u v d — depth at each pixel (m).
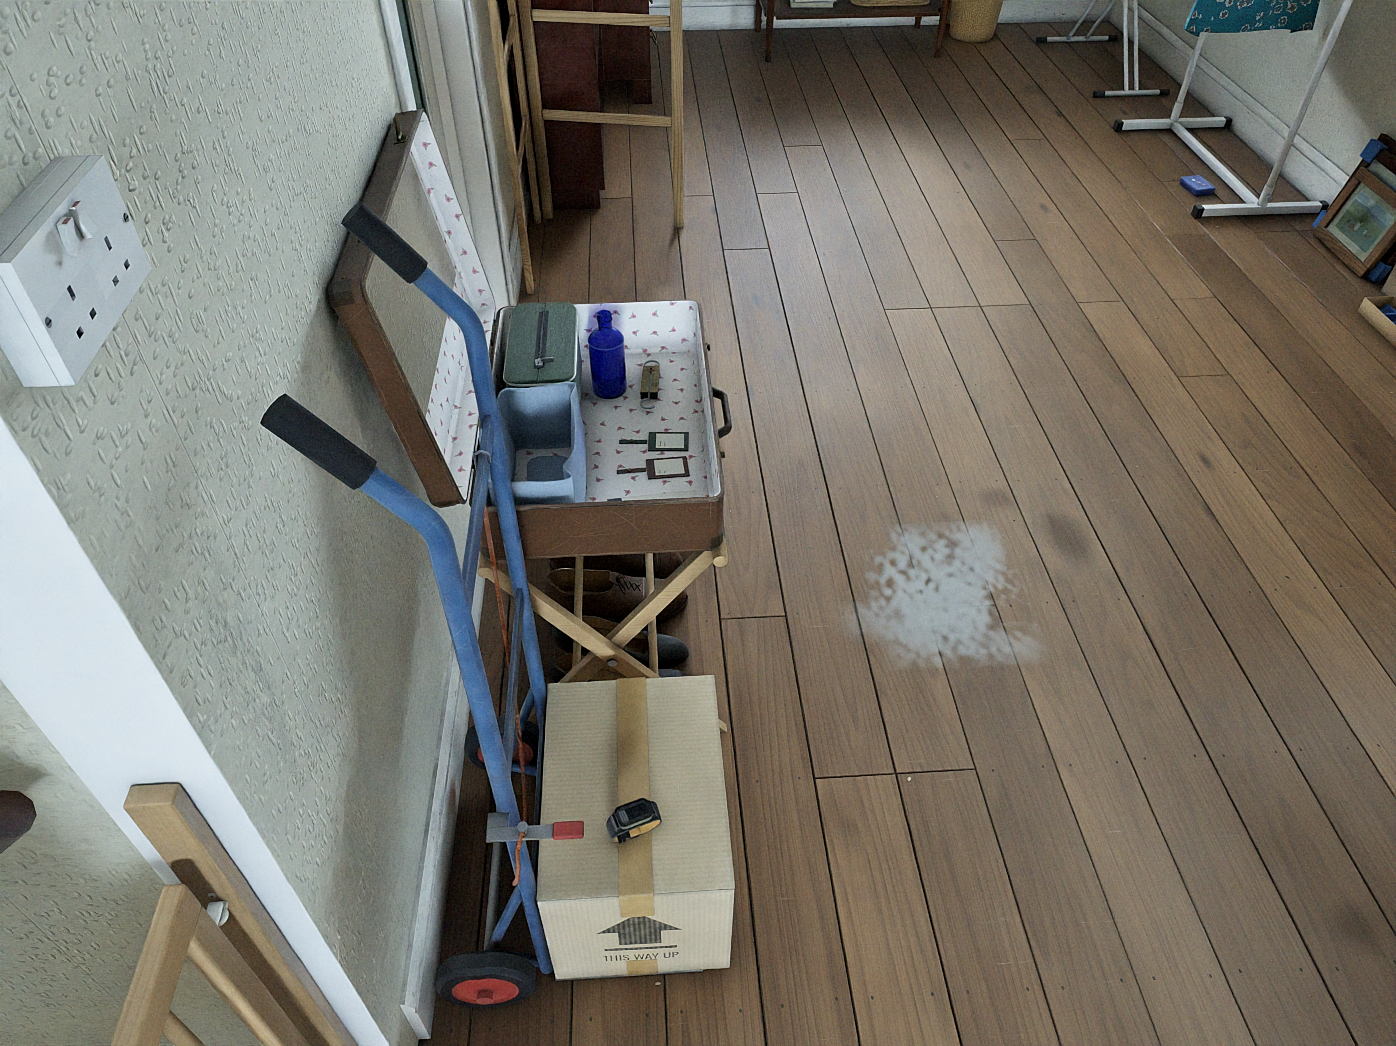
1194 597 2.170
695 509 1.504
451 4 2.366
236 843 0.962
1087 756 1.880
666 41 4.736
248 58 1.017
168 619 0.796
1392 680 2.009
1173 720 1.938
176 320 0.833
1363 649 2.065
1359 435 2.575
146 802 0.866
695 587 2.193
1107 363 2.810
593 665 1.786
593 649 1.716
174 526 0.813
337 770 1.195
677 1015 1.543
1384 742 1.901
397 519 1.534
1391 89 3.159
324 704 1.159
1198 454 2.521
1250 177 3.670
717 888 1.397
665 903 1.412
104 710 0.805
